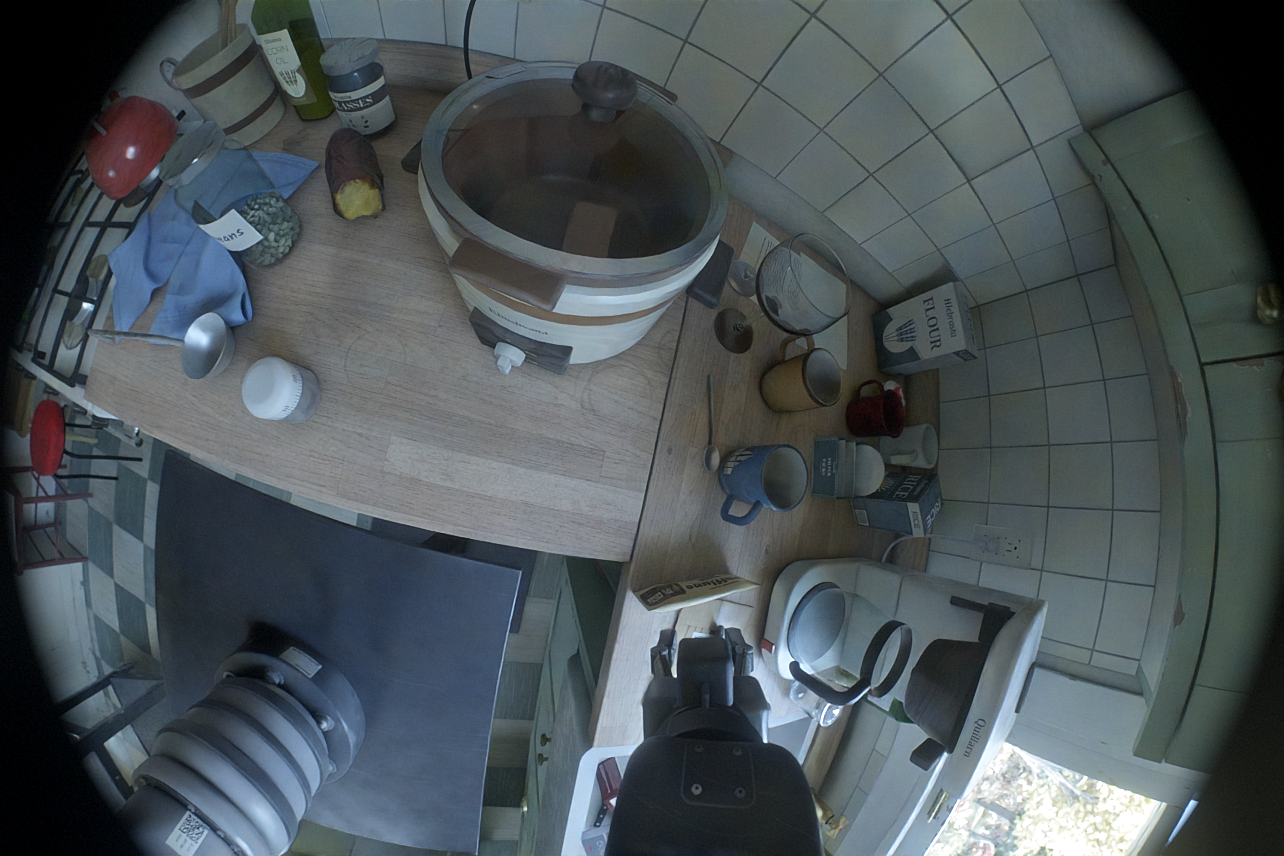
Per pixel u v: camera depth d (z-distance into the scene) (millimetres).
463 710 295
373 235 269
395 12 152
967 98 175
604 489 361
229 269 188
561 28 222
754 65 246
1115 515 218
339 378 257
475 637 312
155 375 142
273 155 193
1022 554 348
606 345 291
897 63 181
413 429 287
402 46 201
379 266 273
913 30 136
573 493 347
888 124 260
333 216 246
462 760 283
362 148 221
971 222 335
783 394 411
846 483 482
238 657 162
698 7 188
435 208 156
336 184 209
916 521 411
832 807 457
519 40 234
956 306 420
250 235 163
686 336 414
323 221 241
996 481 424
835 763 513
